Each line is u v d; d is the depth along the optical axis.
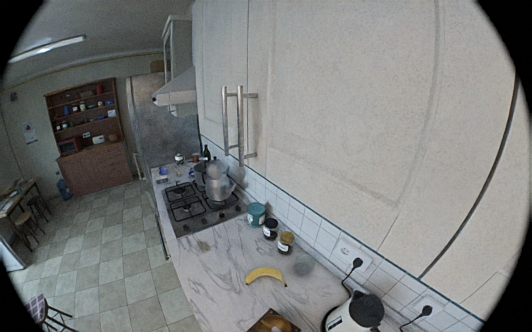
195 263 0.733
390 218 0.171
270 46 0.261
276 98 0.297
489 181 0.075
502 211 0.062
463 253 0.095
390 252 0.175
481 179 0.081
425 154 0.127
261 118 0.336
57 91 1.620
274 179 0.353
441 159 0.113
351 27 0.147
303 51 0.213
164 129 1.595
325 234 0.697
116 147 2.562
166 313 1.073
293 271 0.713
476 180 0.085
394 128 0.151
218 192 1.093
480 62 0.058
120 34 1.498
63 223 1.706
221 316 0.513
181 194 1.169
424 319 0.321
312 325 0.477
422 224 0.137
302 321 0.496
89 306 0.877
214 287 0.629
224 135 0.398
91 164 2.339
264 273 0.681
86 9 0.686
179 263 0.721
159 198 1.185
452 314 0.237
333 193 0.239
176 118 1.628
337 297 0.573
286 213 0.900
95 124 2.449
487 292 0.061
